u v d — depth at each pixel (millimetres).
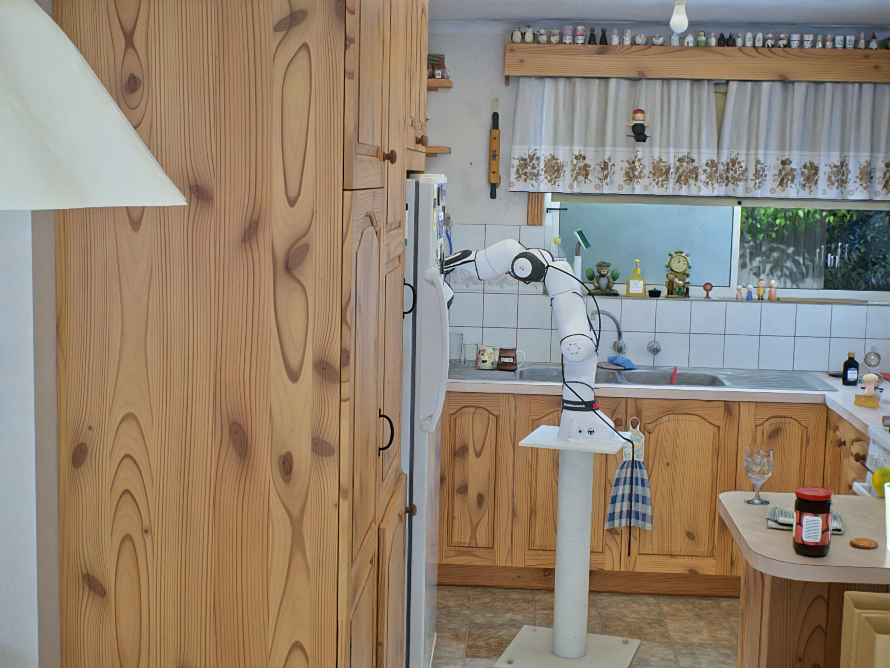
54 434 2698
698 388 5255
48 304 2642
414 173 4514
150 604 2744
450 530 5381
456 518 5363
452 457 5344
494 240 5821
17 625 2636
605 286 5854
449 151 5700
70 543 2740
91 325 2681
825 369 5794
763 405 5227
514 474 5326
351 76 2588
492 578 5445
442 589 5417
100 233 2657
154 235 2650
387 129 3244
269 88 2600
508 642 4820
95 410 2702
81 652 2767
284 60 2591
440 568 5455
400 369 3819
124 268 2662
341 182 2613
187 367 2678
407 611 3999
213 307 2660
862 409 4853
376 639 3357
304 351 2659
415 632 3993
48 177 378
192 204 2637
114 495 2721
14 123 379
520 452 5313
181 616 2743
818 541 2913
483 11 5384
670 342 5824
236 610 2734
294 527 2704
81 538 2737
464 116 5769
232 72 2600
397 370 3721
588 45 5547
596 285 5840
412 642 3997
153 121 2622
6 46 407
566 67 5564
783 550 2977
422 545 3959
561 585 4621
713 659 4694
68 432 2711
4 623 2638
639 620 5091
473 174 5797
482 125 5769
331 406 2669
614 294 5827
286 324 2654
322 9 2574
